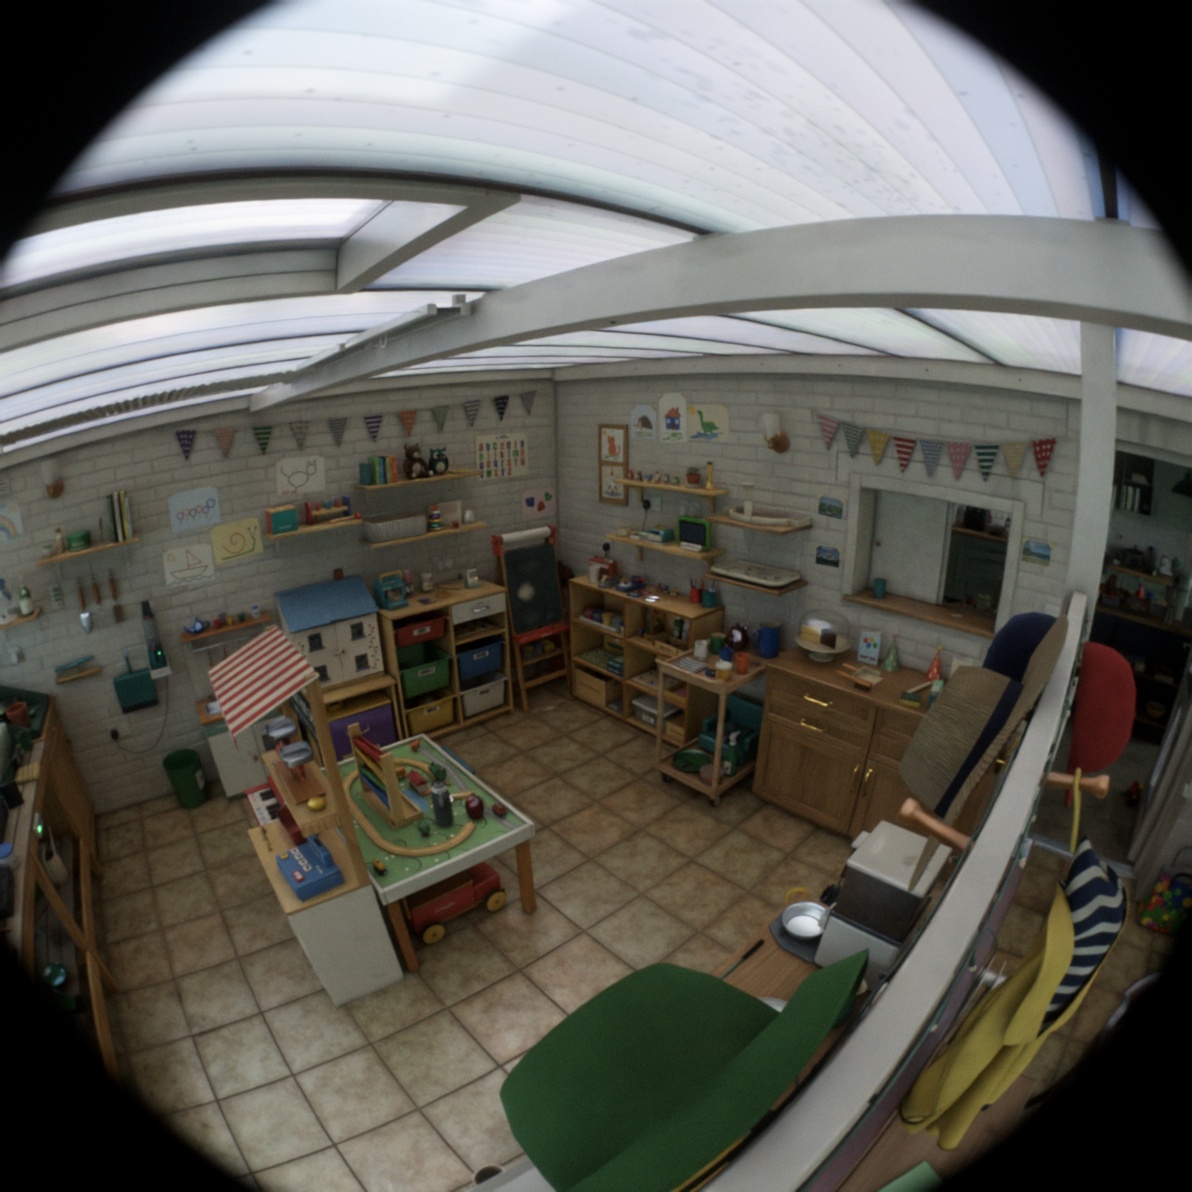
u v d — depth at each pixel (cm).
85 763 246.4
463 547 399.5
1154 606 291.7
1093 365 69.2
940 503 255.8
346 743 327.0
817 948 127.8
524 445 412.2
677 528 364.1
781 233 56.8
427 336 118.4
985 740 53.9
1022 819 31.7
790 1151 14.4
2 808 129.7
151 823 258.5
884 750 240.9
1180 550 399.0
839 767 260.6
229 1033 148.4
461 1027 172.5
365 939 177.7
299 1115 122.9
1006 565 218.9
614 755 356.4
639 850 272.8
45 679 224.5
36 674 220.0
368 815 221.4
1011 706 54.1
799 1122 15.7
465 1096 143.4
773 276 59.4
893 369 235.9
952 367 214.1
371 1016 172.1
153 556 262.9
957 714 57.0
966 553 563.0
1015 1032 36.2
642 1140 18.0
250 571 305.0
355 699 340.7
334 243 74.4
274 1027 157.3
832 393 267.5
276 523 293.8
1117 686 55.9
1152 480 404.2
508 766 344.9
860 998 110.3
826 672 266.8
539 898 241.7
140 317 60.6
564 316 86.2
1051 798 267.3
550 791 321.2
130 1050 122.7
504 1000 186.5
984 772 46.2
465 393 372.5
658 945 213.9
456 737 375.9
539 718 401.1
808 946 129.0
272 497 304.9
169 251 57.5
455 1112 136.5
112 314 55.9
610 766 344.8
